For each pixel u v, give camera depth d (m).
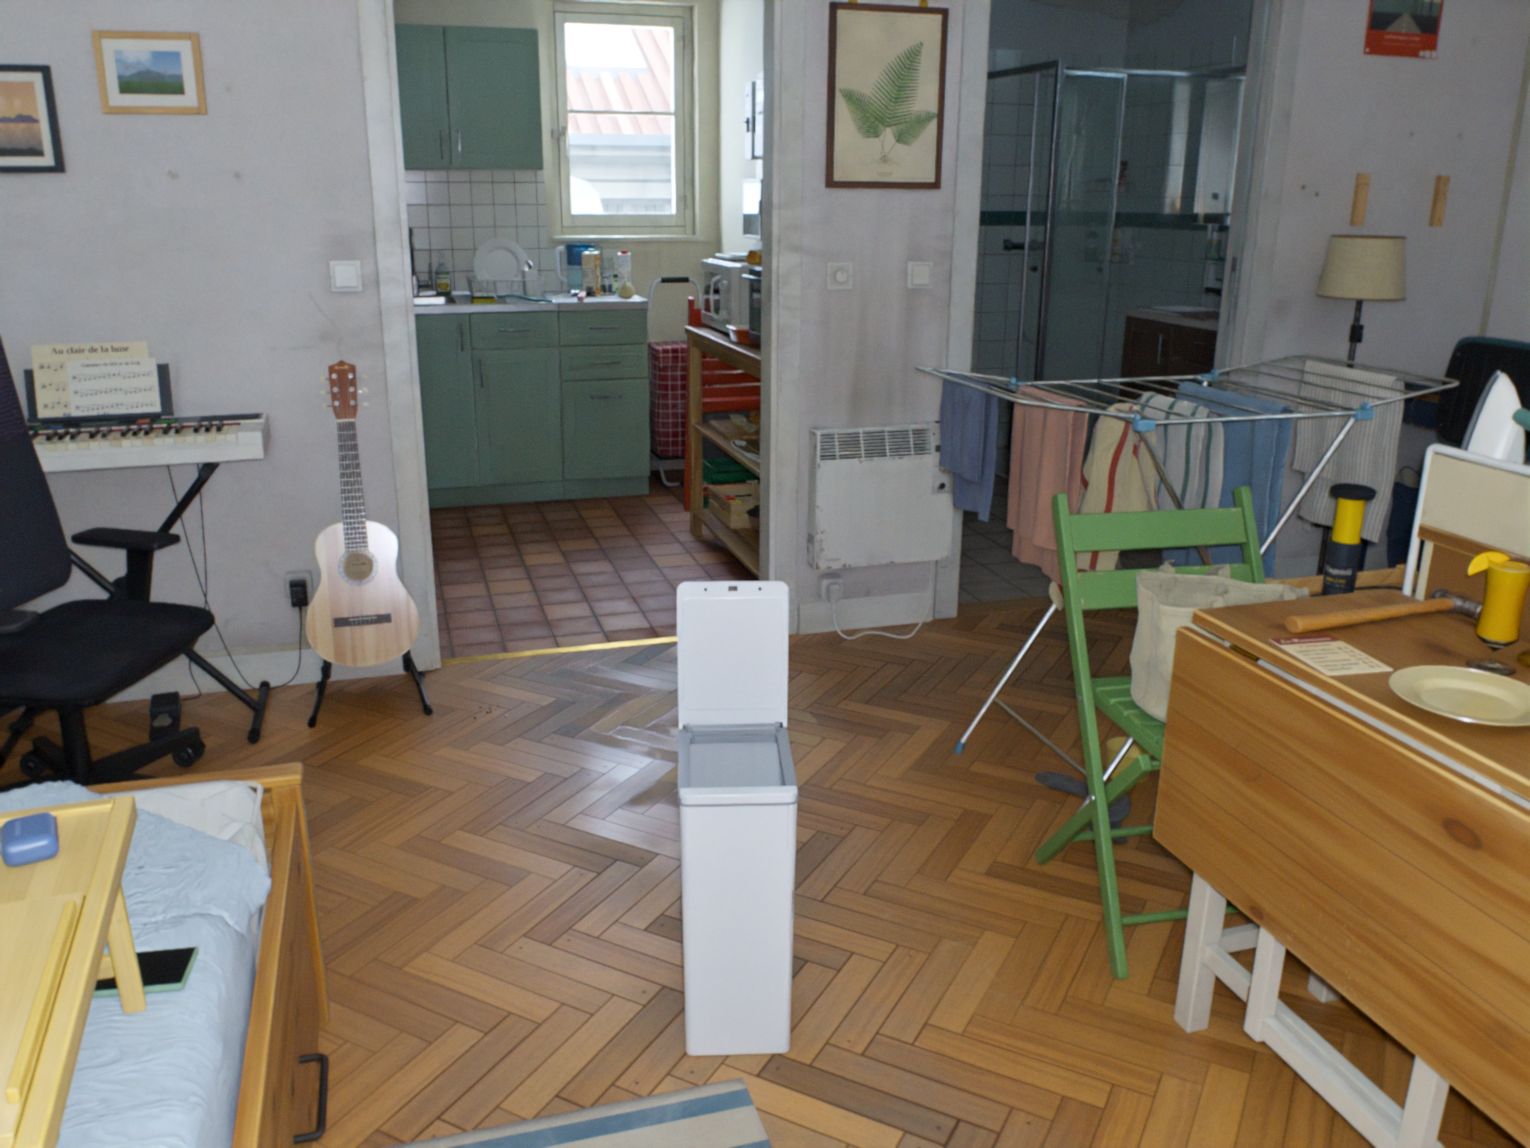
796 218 3.527
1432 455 1.940
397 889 2.474
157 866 1.514
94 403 3.070
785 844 1.882
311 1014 1.909
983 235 6.373
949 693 3.465
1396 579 2.591
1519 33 4.066
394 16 5.299
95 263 3.058
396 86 3.137
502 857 2.597
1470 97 4.083
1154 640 2.109
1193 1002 2.036
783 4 3.343
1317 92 3.910
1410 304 4.256
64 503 3.199
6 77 2.870
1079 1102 1.899
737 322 4.402
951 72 3.548
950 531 3.870
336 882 2.496
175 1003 1.267
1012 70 5.687
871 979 2.200
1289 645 1.738
